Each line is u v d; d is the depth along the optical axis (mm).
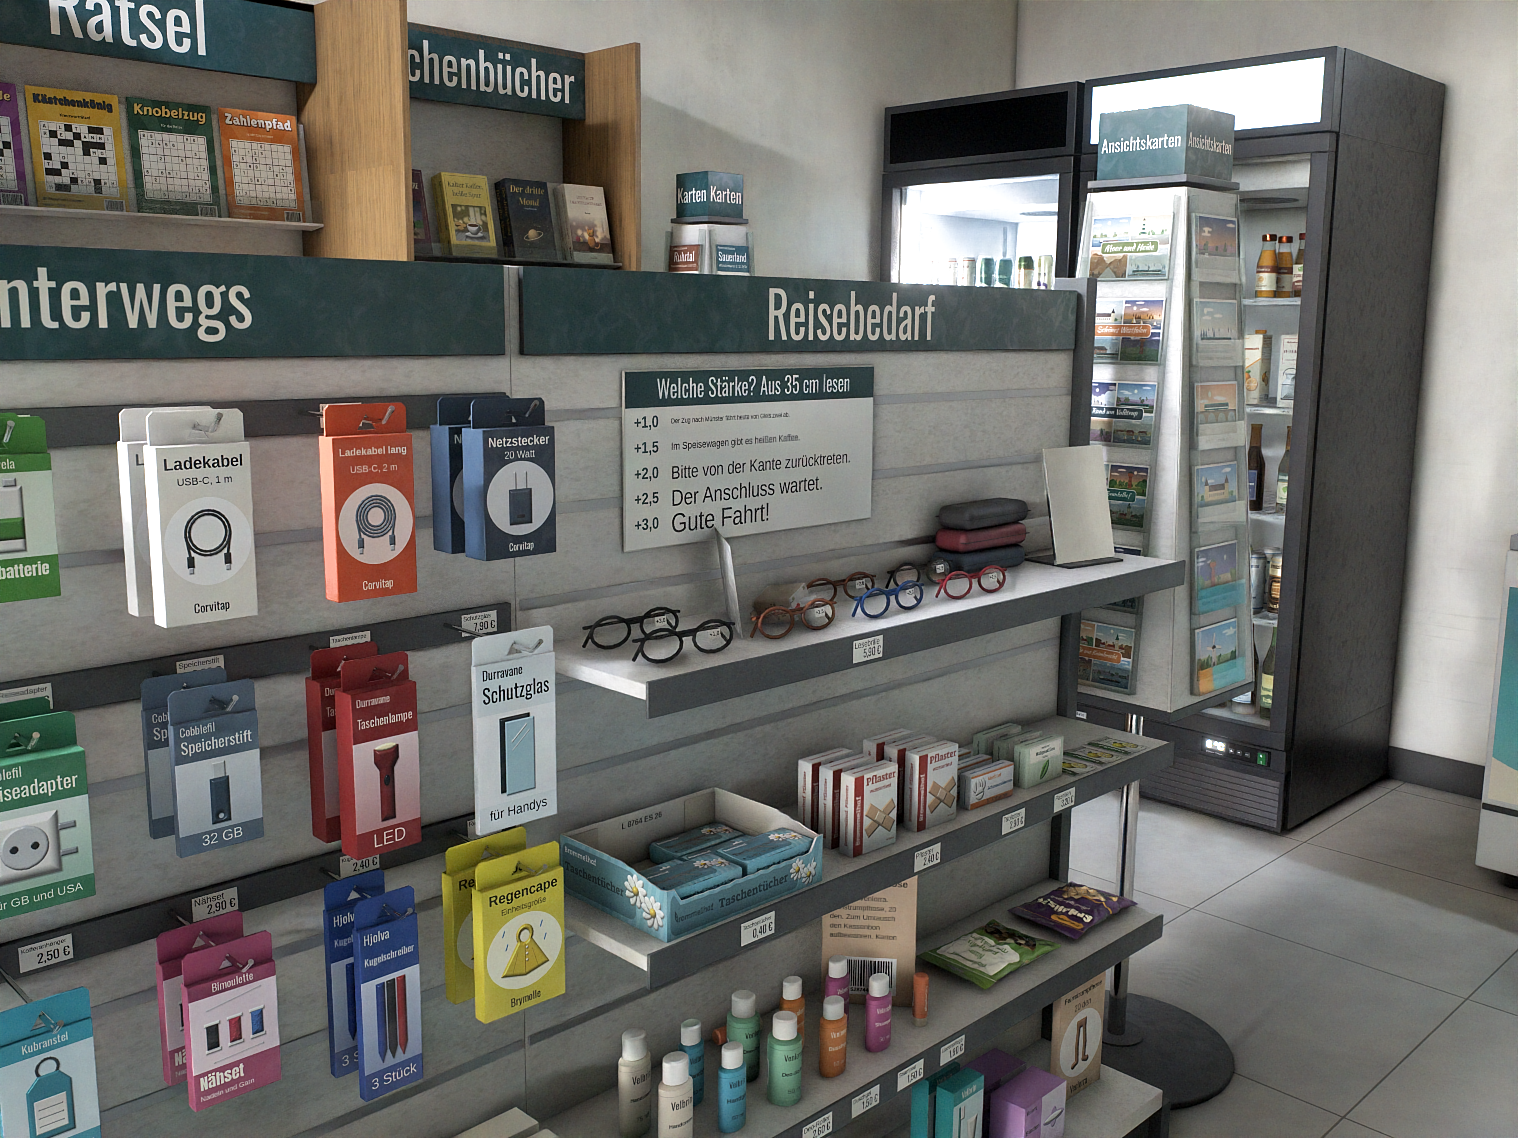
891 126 4236
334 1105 1367
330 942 1253
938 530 1914
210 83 2814
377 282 1281
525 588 1453
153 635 1183
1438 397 3868
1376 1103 2357
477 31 3255
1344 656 3736
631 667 1377
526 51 3222
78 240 2674
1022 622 1745
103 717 1161
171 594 1050
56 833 1003
